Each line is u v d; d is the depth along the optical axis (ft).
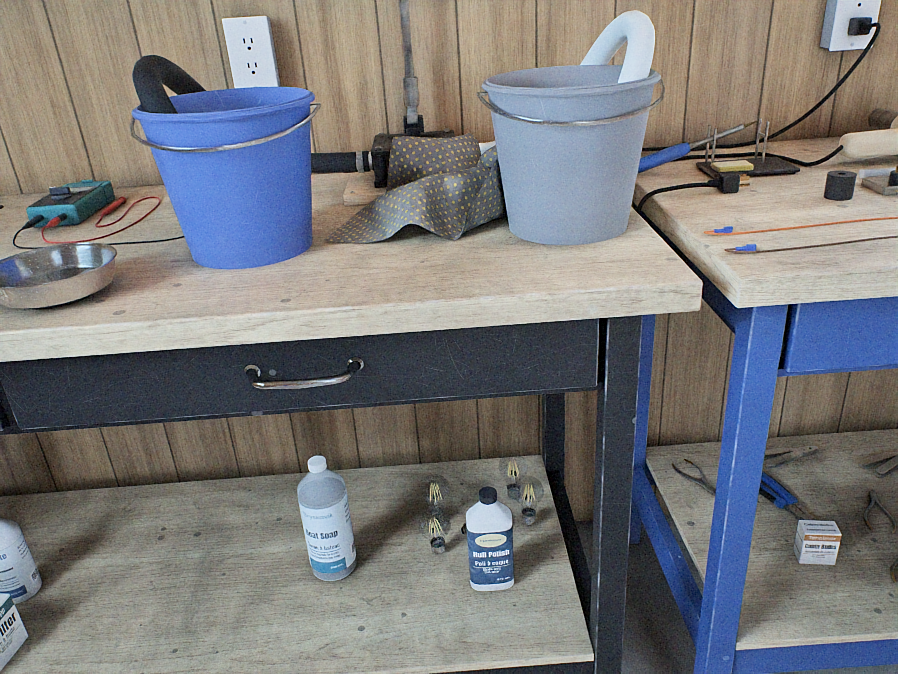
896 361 3.077
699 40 4.324
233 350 2.921
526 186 3.047
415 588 4.278
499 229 3.359
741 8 4.258
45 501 5.248
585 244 3.105
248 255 3.062
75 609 4.301
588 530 5.796
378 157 3.858
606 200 3.025
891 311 2.971
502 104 2.942
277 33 4.208
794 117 4.548
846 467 5.043
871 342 3.031
